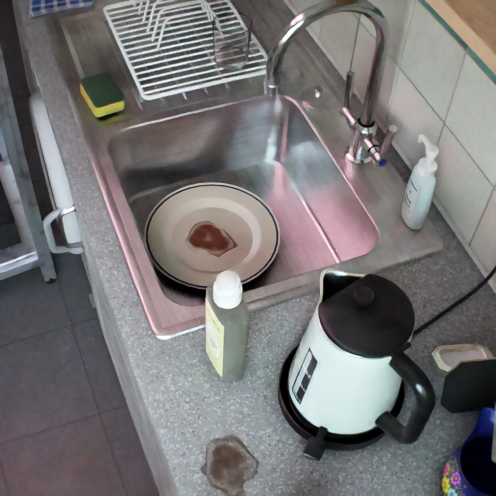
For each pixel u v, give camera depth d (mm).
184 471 963
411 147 1306
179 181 1499
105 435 1936
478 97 1066
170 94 1387
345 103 1310
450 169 1204
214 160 1496
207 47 1515
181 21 1570
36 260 2108
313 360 901
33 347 2085
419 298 1152
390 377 890
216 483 956
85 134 1330
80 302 2188
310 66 1483
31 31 1529
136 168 1428
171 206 1438
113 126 1348
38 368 2045
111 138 1331
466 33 806
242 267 1360
